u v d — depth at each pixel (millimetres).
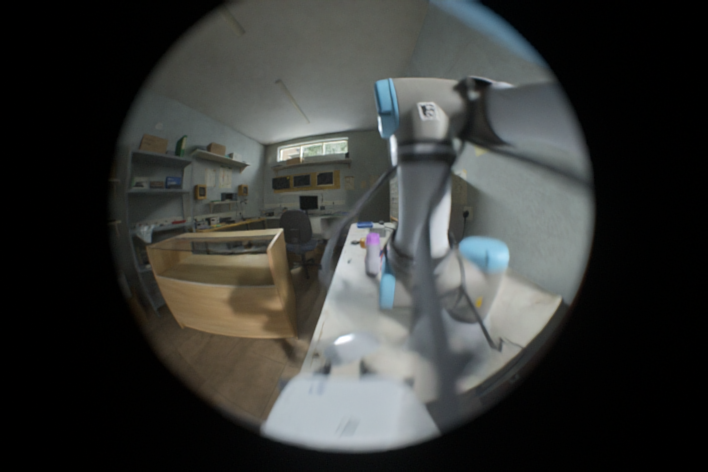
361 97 1661
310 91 1438
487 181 469
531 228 220
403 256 142
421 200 126
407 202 139
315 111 1962
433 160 106
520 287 177
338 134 2882
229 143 1818
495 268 109
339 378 116
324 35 582
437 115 92
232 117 1488
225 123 1557
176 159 661
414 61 794
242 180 2322
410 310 280
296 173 3012
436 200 79
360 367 101
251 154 2522
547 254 129
